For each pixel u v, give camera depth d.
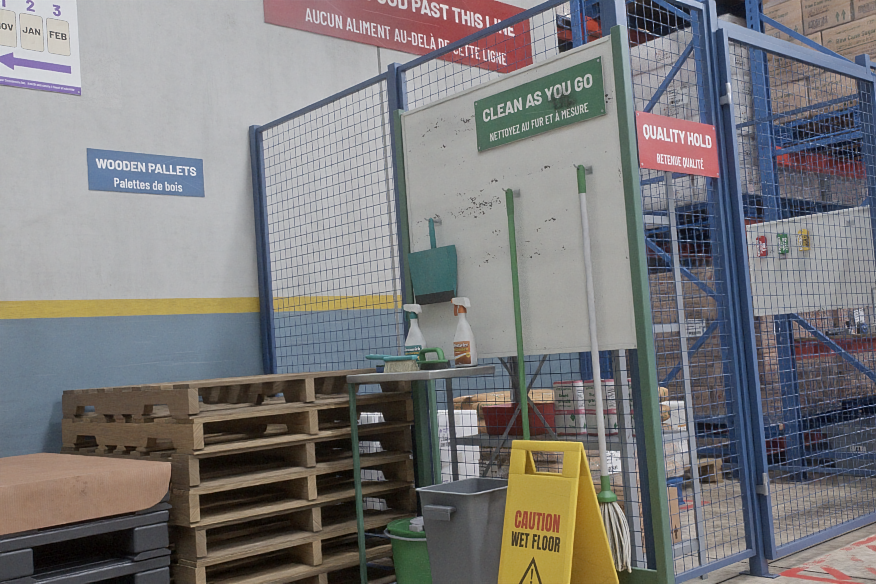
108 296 4.458
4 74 4.237
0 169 4.190
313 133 5.339
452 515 3.036
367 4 5.691
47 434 4.215
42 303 4.254
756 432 3.536
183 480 3.309
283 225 5.146
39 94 4.336
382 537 4.245
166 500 3.205
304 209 5.248
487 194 3.586
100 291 4.435
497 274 3.551
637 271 3.059
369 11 5.696
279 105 5.204
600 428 3.130
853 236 5.205
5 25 4.261
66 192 4.374
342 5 5.561
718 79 3.627
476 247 3.634
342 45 5.540
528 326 3.435
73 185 4.399
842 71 4.280
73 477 2.999
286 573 3.503
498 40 6.441
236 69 5.044
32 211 4.264
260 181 4.989
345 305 5.373
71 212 4.380
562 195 3.308
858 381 6.968
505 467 4.751
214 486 3.334
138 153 4.624
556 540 2.769
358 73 5.600
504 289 3.524
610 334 3.158
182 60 4.836
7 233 4.183
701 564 3.515
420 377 3.360
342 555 3.723
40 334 4.235
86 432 3.984
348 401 3.742
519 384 3.659
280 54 5.242
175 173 4.745
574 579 2.974
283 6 5.279
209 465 3.958
